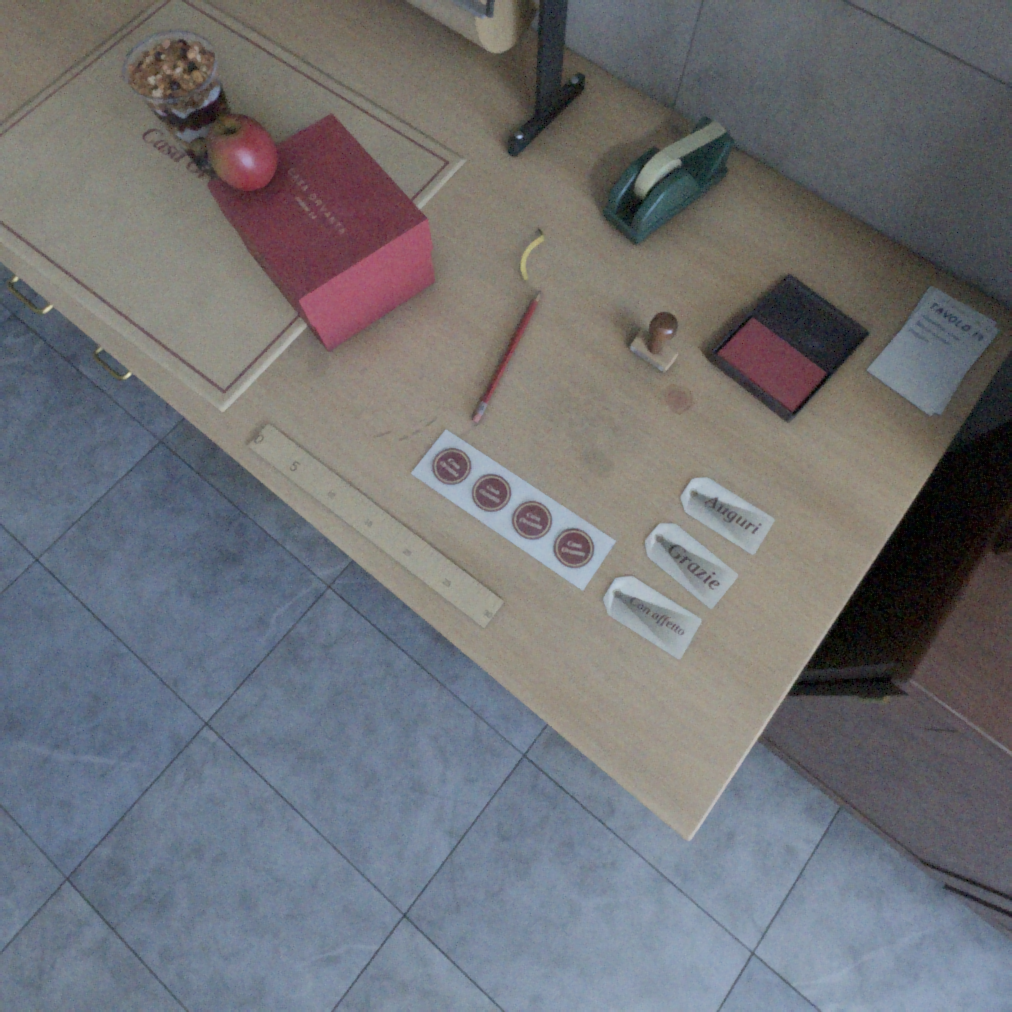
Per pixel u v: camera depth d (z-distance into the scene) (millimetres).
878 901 1325
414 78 807
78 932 1313
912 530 854
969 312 702
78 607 1510
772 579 618
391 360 689
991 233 662
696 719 580
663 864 1347
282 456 653
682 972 1290
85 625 1498
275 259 607
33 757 1413
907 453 656
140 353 692
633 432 663
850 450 657
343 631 1492
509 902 1327
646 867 1346
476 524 635
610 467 652
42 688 1456
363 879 1340
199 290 715
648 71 777
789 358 672
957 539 717
